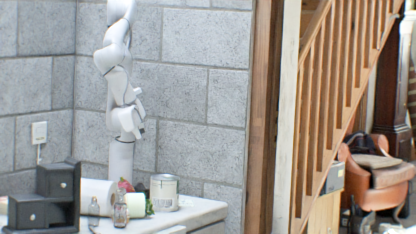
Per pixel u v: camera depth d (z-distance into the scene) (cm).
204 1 393.1
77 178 324.4
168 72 403.7
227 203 394.6
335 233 661.7
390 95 928.6
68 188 325.0
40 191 324.9
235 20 386.7
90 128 425.2
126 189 365.9
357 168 700.5
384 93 931.4
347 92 636.5
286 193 427.2
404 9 909.8
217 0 390.0
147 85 409.2
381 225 703.9
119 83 355.3
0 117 388.8
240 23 385.7
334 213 656.7
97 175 425.3
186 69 399.4
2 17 384.1
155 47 405.9
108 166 422.2
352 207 683.7
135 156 414.8
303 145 580.1
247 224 394.0
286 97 417.9
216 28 391.1
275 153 398.1
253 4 383.8
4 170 393.7
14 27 390.6
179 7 399.1
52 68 413.8
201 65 396.0
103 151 422.7
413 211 800.4
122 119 352.0
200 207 373.7
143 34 408.3
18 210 317.0
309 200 602.8
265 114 386.8
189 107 400.0
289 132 423.9
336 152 631.8
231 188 393.2
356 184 694.5
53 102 416.3
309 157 593.6
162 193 361.7
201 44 395.0
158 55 405.6
